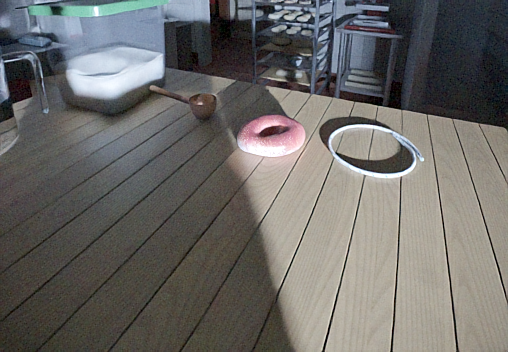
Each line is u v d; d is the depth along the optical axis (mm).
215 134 426
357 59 2761
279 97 553
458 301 190
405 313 186
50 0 2076
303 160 366
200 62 3609
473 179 319
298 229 263
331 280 213
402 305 191
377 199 297
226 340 172
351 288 206
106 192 303
